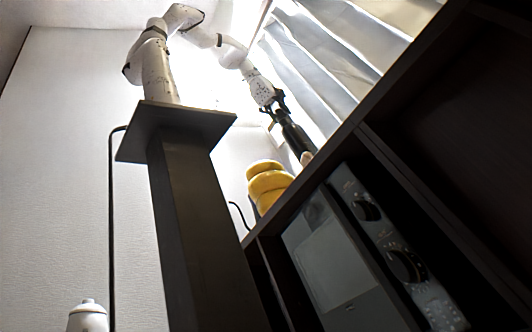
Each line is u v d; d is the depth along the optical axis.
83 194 1.147
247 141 1.432
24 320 0.826
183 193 0.424
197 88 1.746
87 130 1.417
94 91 1.657
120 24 2.252
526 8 0.358
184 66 1.927
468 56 0.410
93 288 0.899
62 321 0.830
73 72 1.789
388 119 0.517
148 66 0.706
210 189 0.440
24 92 1.609
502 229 0.350
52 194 1.138
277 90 0.967
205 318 0.307
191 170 0.461
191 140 0.515
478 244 0.355
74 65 1.849
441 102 0.436
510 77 0.362
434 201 0.402
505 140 0.358
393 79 0.463
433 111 0.446
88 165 1.257
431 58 0.431
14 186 1.154
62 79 1.725
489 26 0.399
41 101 1.560
